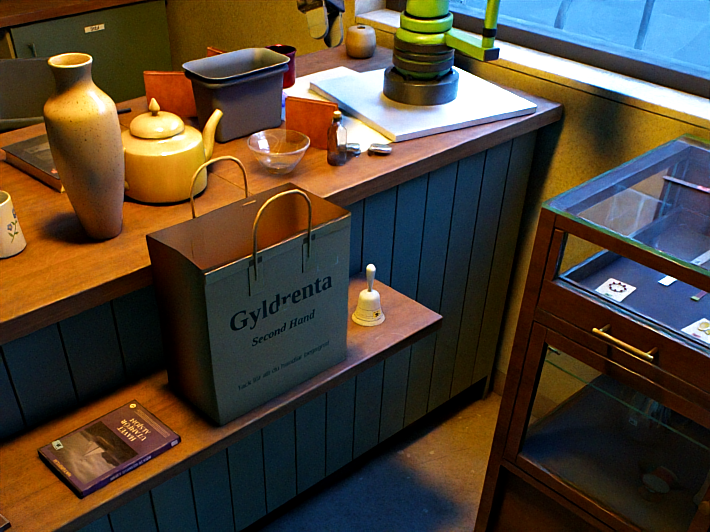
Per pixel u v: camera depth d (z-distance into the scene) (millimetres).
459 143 1666
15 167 1561
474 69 2020
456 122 1710
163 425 1317
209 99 1597
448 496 2163
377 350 1505
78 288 1223
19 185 1501
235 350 1271
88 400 1388
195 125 1735
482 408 2447
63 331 1287
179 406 1377
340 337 1441
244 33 2638
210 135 1490
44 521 1174
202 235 1298
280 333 1323
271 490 1934
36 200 1453
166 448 1288
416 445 2318
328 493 2170
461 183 1814
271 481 1914
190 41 2887
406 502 2146
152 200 1426
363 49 2074
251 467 1829
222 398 1307
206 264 1336
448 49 1736
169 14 2910
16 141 1663
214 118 1483
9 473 1250
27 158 1525
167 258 1212
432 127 1687
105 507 1212
